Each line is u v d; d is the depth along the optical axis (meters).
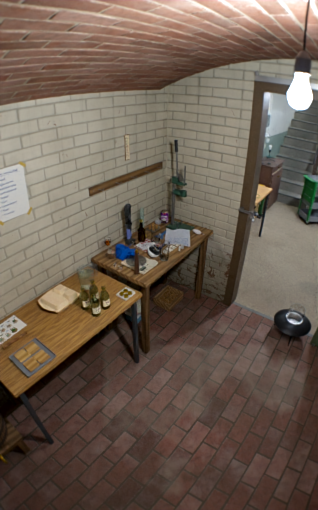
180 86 2.240
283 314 2.588
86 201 2.052
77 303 1.904
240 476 1.571
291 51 1.285
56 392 2.126
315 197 4.710
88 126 1.820
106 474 1.603
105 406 2.047
